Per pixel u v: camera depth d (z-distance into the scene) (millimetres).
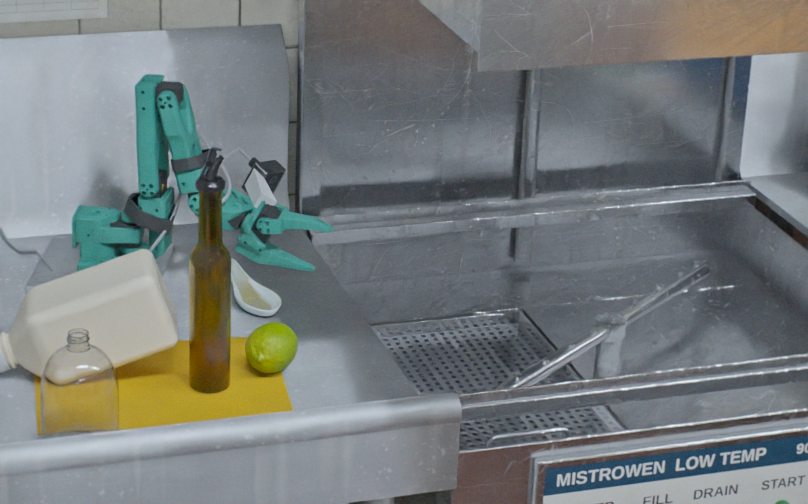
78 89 2579
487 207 2760
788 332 2711
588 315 2734
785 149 2965
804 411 2300
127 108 2611
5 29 2571
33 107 2569
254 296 2452
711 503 2293
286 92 2674
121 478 2004
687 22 2049
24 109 2566
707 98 2871
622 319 2572
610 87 2813
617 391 2278
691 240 2951
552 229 2867
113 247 2490
